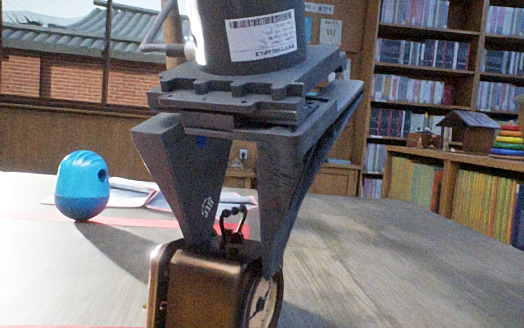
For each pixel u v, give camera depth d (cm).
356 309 31.6
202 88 20.1
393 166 227.3
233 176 342.0
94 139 372.3
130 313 28.0
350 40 386.4
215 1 19.3
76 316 27.0
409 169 207.5
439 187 183.0
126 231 47.4
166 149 21.6
